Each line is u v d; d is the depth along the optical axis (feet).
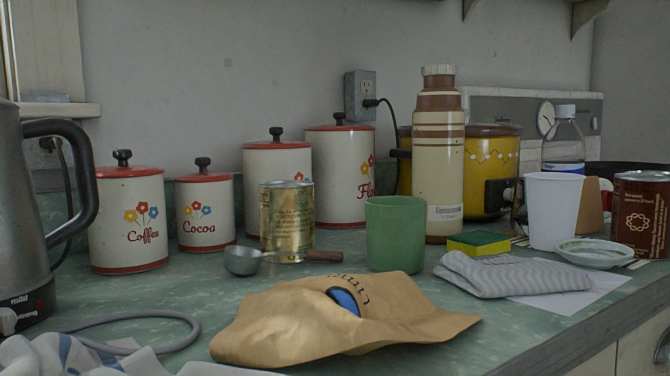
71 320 1.628
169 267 2.205
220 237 2.447
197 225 2.399
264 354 1.274
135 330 1.542
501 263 2.013
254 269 2.051
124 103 2.572
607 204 2.877
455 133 2.446
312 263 2.234
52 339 1.202
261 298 1.532
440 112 2.419
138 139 2.635
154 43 2.634
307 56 3.244
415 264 2.034
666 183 2.131
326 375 1.254
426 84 2.498
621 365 2.021
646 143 5.266
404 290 1.637
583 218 2.686
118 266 2.084
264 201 2.225
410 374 1.252
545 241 2.354
